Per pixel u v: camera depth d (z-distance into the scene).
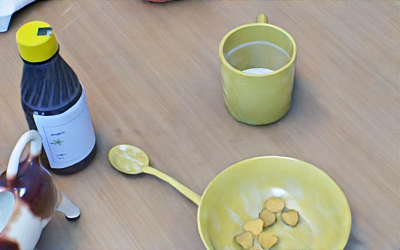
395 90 0.755
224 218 0.644
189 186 0.691
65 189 0.697
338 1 0.847
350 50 0.795
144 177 0.701
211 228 0.628
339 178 0.688
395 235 0.646
